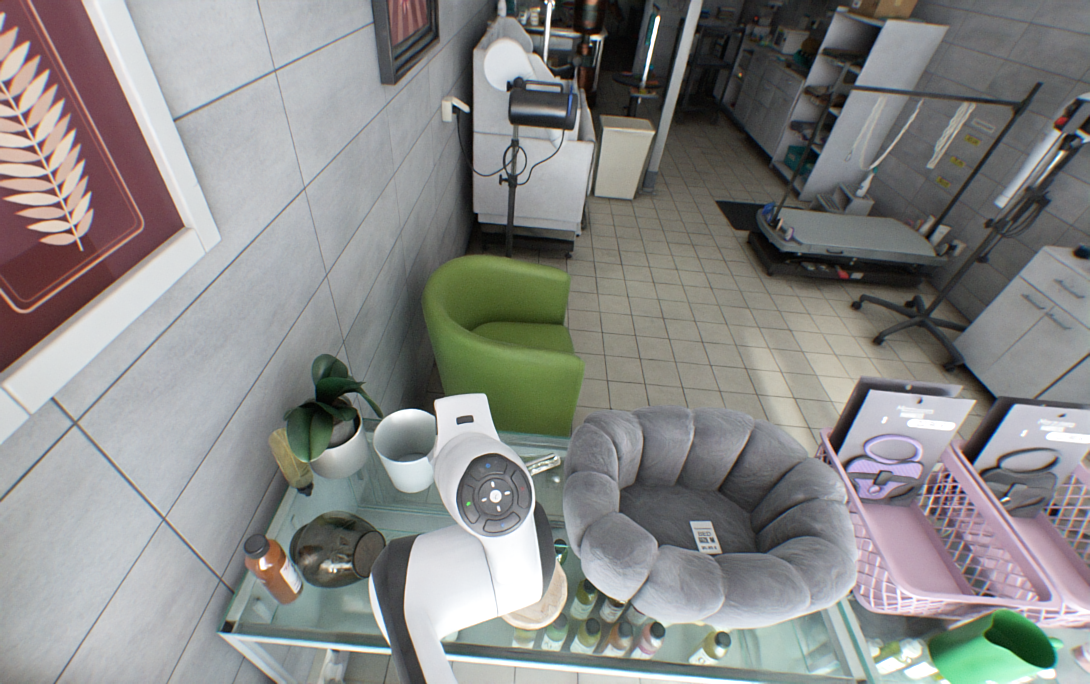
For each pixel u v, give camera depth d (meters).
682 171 4.831
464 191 3.034
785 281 3.355
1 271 0.388
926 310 2.854
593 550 0.669
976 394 2.600
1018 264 2.857
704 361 2.649
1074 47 2.644
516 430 1.805
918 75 3.725
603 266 3.334
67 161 0.434
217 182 0.657
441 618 0.418
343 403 0.889
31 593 0.446
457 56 2.362
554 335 2.011
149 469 0.581
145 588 0.592
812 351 2.783
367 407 1.430
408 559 0.431
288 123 0.828
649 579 0.648
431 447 0.949
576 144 2.621
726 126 6.166
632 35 11.017
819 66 4.430
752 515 0.855
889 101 3.864
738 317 2.987
